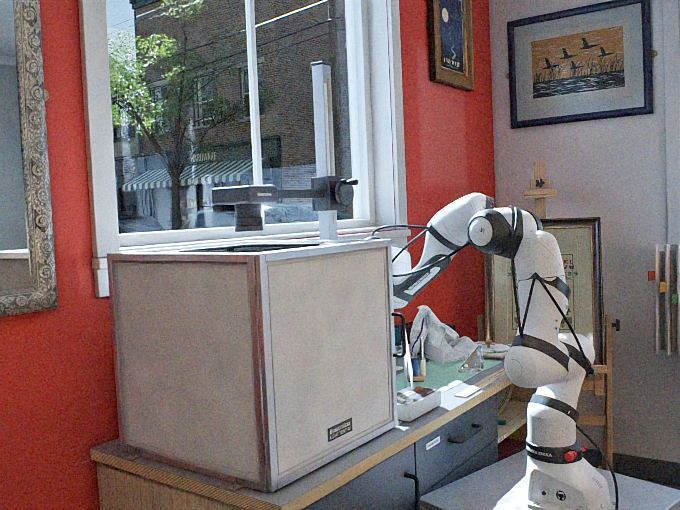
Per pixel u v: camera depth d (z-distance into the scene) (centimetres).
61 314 152.9
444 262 176.1
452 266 310.4
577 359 155.1
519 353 150.5
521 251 156.7
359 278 152.0
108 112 160.6
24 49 142.5
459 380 205.8
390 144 268.0
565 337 157.9
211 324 135.0
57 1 151.3
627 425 318.8
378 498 150.5
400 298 184.9
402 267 189.0
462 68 314.4
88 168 157.9
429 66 292.3
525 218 163.0
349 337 149.0
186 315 139.3
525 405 244.1
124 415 154.9
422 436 164.5
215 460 137.7
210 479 136.4
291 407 133.2
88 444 158.5
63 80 152.9
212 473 137.4
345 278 147.7
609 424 286.3
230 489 130.5
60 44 152.1
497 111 345.2
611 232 316.6
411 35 279.8
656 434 311.2
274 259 128.1
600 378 284.1
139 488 149.2
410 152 279.3
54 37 150.9
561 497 152.2
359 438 151.8
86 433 158.1
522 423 227.2
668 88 295.3
